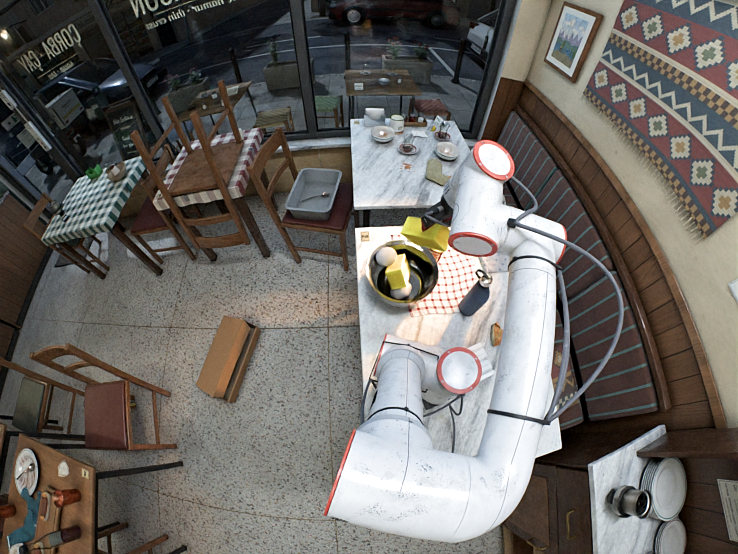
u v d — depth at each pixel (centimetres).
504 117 163.9
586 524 47.9
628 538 38.6
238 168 135.9
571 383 98.7
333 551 102.6
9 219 140.5
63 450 108.6
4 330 131.6
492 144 39.7
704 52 30.0
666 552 31.1
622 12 50.3
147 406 138.3
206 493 115.0
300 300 179.7
